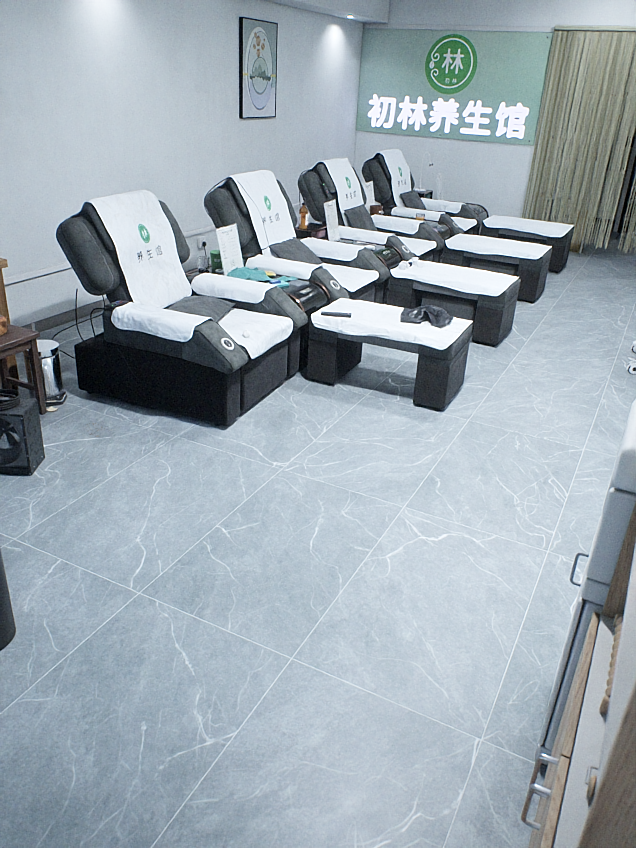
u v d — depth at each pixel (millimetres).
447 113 7610
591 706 1305
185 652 2144
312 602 2376
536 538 2778
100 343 3700
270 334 3665
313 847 1620
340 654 2167
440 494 3041
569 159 7228
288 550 2630
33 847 1589
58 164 4437
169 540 2650
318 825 1668
